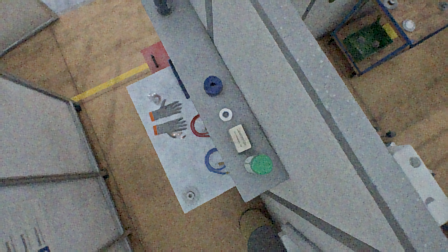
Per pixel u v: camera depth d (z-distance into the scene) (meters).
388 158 0.375
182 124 1.543
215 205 2.263
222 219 2.237
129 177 2.316
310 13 1.826
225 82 0.910
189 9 0.975
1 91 1.547
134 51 2.588
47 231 1.355
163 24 0.961
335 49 2.590
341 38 2.398
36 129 1.693
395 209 0.359
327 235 0.743
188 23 0.962
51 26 2.650
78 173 1.856
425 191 0.367
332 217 0.620
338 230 0.622
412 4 1.794
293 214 1.099
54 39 2.618
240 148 0.809
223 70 0.920
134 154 2.362
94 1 2.714
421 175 0.372
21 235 1.193
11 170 1.324
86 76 2.530
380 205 0.379
